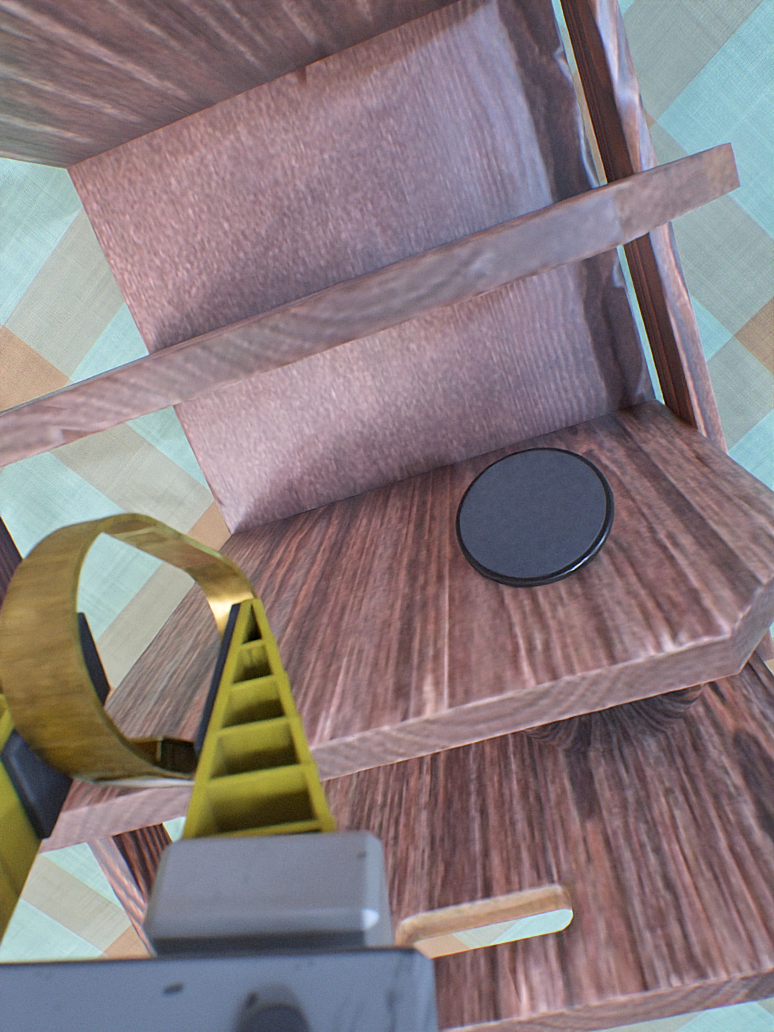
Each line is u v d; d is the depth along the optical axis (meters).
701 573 0.234
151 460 0.468
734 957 0.241
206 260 0.417
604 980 0.249
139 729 0.268
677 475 0.311
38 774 0.119
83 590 0.499
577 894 0.283
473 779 0.362
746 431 0.438
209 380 0.189
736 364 0.427
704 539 0.253
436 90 0.384
